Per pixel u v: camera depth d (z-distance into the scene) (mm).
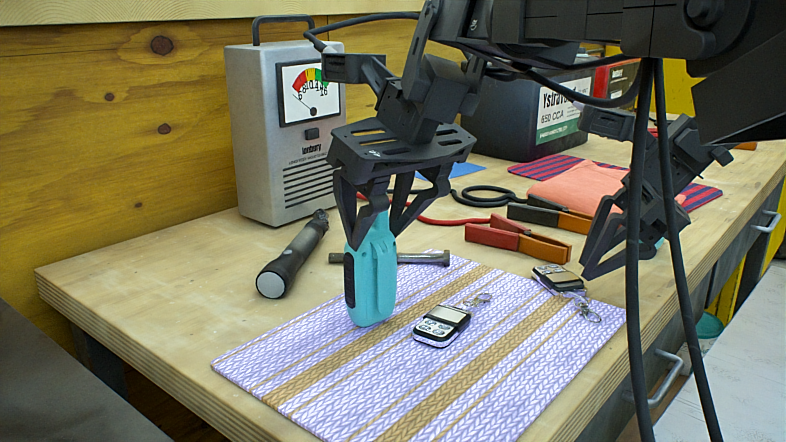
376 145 467
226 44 866
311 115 820
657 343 746
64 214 744
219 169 905
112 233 798
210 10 814
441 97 446
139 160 804
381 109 502
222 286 672
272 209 820
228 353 540
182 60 819
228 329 586
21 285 724
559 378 504
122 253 759
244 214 866
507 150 1169
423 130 486
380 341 558
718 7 157
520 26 317
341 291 660
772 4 146
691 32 164
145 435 445
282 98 776
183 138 847
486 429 445
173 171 847
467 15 404
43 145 708
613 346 556
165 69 803
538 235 755
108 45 739
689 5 162
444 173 540
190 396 522
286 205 833
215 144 890
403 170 491
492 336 566
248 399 485
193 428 980
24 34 667
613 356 541
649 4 179
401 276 686
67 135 726
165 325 593
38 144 703
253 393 488
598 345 551
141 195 817
